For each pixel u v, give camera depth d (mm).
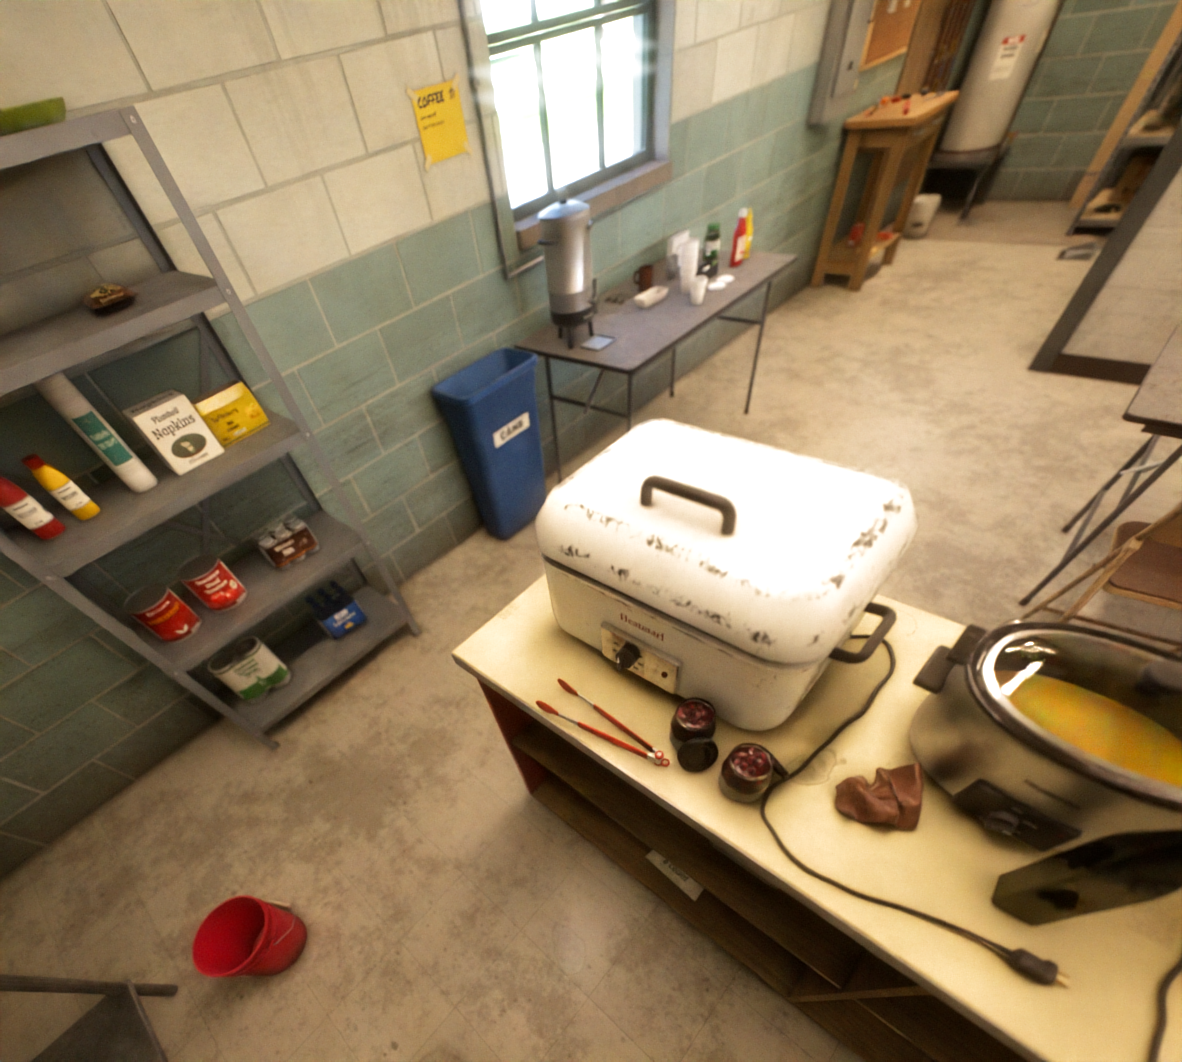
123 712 1913
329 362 1809
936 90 3967
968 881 640
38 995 1635
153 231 1316
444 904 1623
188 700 2077
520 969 1483
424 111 1628
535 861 1663
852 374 3191
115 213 1273
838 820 706
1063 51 3906
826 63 2838
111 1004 1401
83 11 1095
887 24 3094
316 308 1695
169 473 1483
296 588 1787
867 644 673
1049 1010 556
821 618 569
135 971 1636
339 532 1941
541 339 2303
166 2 1167
